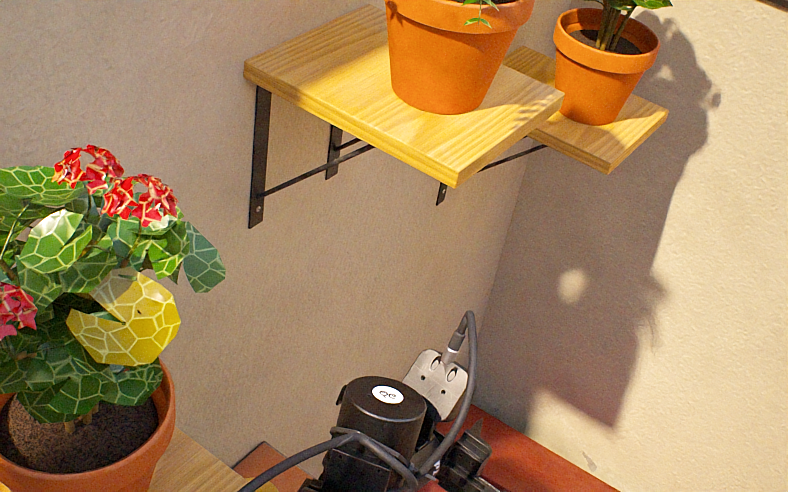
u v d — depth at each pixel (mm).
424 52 825
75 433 666
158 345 548
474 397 2128
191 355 1087
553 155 1703
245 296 1125
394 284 1495
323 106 869
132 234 587
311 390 1423
